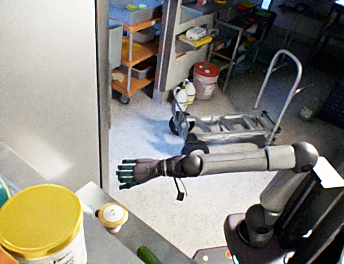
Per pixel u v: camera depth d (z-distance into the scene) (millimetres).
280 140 3135
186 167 928
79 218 461
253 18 3535
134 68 3236
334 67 4391
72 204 480
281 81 4227
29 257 417
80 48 929
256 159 909
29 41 779
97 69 1053
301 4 5168
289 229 1147
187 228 2155
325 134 3337
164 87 3230
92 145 1231
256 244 1147
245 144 3003
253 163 910
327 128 3439
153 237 1080
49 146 1028
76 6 843
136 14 2684
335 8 4023
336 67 4401
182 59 3250
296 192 1094
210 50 3572
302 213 1070
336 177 1007
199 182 2518
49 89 908
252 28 3544
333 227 928
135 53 3053
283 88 4068
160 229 2118
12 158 737
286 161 895
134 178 930
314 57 4597
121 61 2898
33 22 762
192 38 2881
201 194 2419
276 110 3595
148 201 2293
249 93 3831
